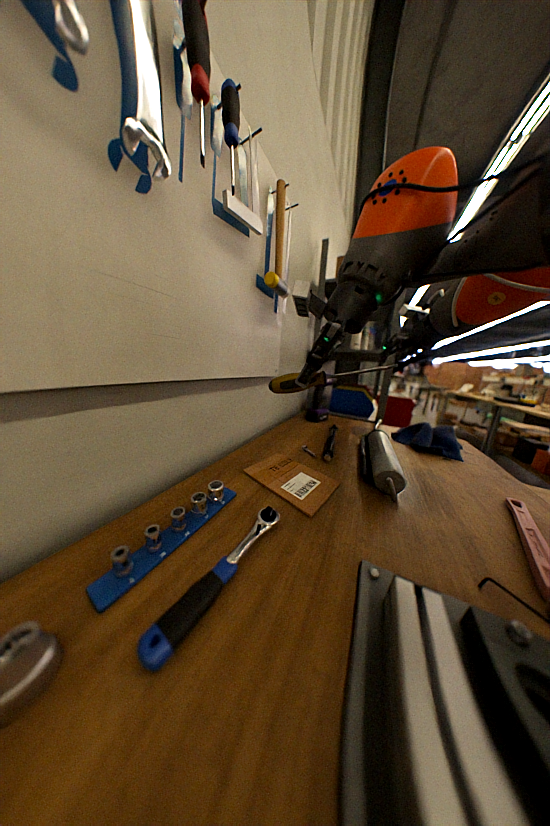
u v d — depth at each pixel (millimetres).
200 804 79
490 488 373
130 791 81
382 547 237
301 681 120
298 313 336
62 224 164
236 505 302
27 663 98
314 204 780
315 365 280
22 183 135
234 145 279
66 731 93
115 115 174
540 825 82
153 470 328
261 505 306
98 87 159
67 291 180
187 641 138
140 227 227
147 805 79
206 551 221
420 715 83
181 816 77
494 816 67
